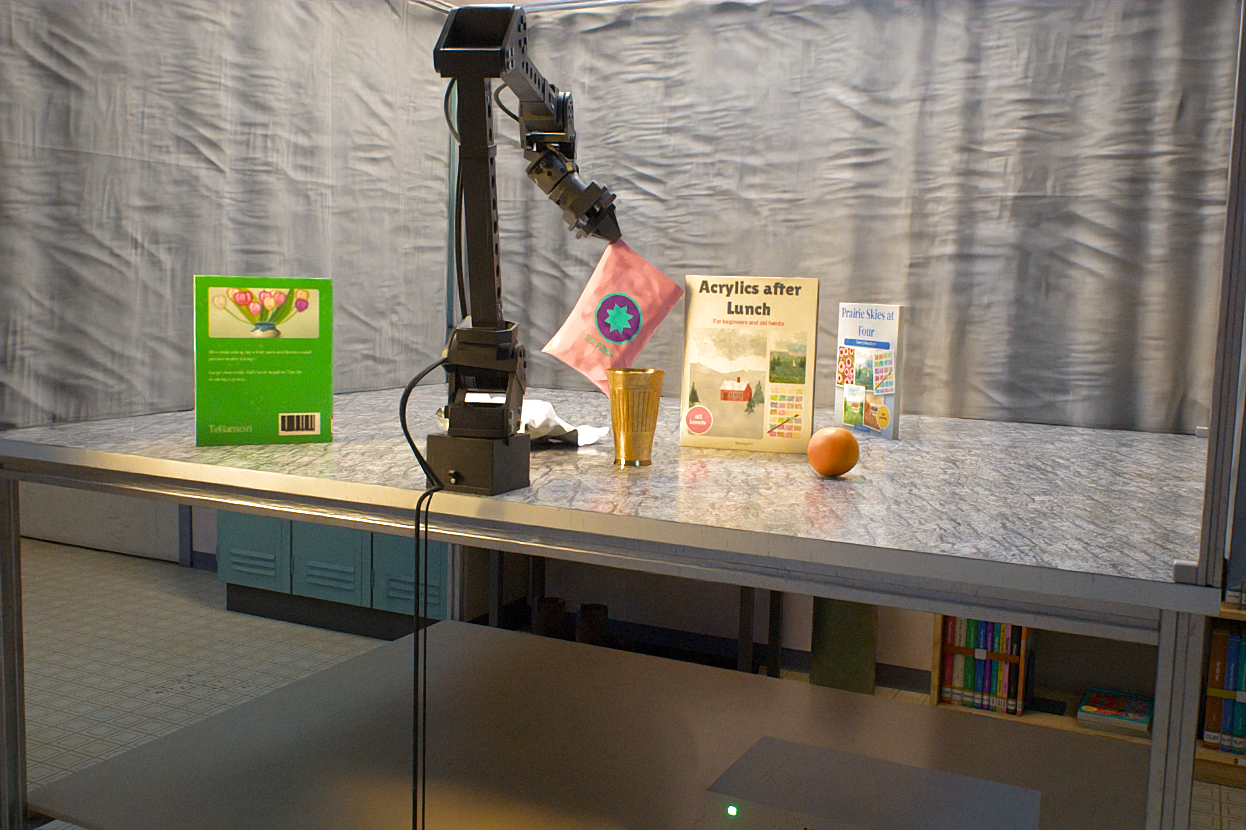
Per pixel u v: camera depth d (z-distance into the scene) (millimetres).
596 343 1820
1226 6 2164
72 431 1874
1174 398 2256
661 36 2668
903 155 2444
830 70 2498
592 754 2146
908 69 2424
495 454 1407
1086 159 2294
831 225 2519
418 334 2846
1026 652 2857
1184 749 1086
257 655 3377
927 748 2216
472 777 2033
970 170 2385
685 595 3500
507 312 2903
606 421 2204
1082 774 2114
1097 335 2294
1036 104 2317
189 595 3985
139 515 4456
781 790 1749
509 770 2066
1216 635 2637
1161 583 1074
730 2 2576
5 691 1840
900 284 2461
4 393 1873
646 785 2019
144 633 3554
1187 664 1079
